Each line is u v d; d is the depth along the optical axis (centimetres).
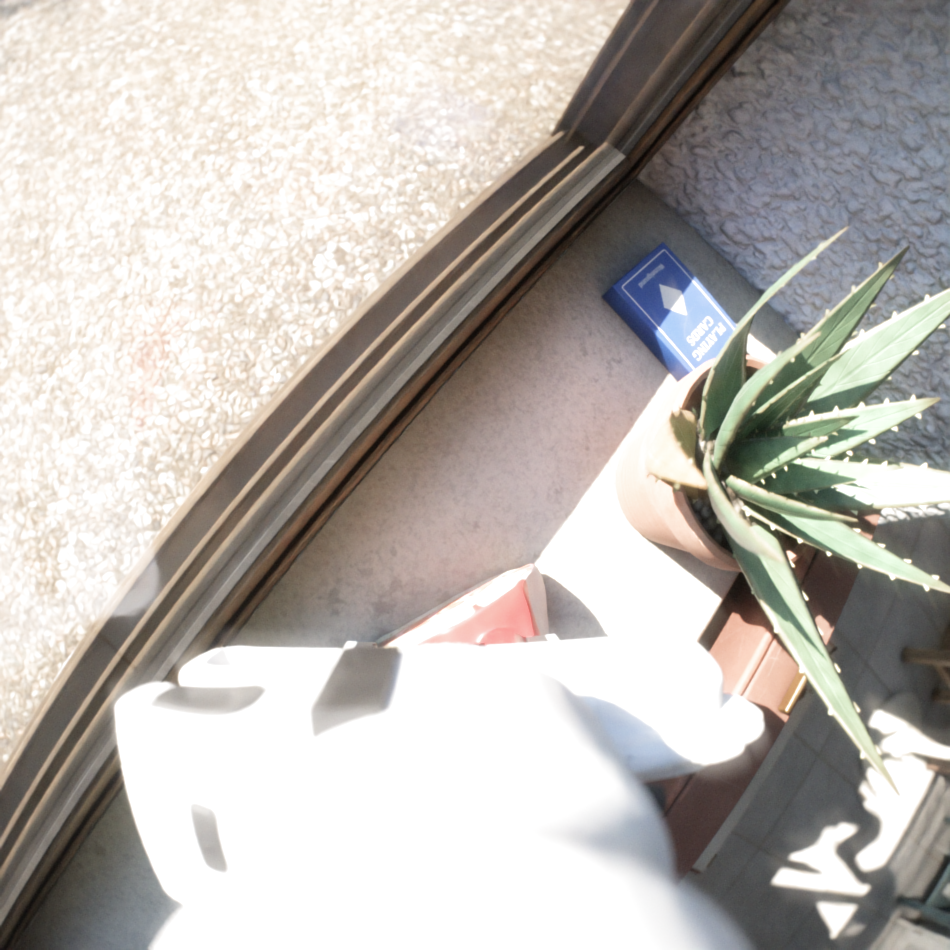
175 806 11.7
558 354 39.7
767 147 33.4
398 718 9.6
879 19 19.4
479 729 9.2
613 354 40.7
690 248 44.0
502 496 37.5
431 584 35.7
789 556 30.1
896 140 25.5
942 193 25.7
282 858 5.7
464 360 40.4
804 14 22.7
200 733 11.4
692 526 28.8
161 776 11.8
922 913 153.7
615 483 39.4
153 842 12.0
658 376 41.4
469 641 29.2
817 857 142.4
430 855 5.3
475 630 29.3
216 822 11.2
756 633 37.5
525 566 34.2
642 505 34.7
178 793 11.6
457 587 36.1
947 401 38.0
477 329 37.3
